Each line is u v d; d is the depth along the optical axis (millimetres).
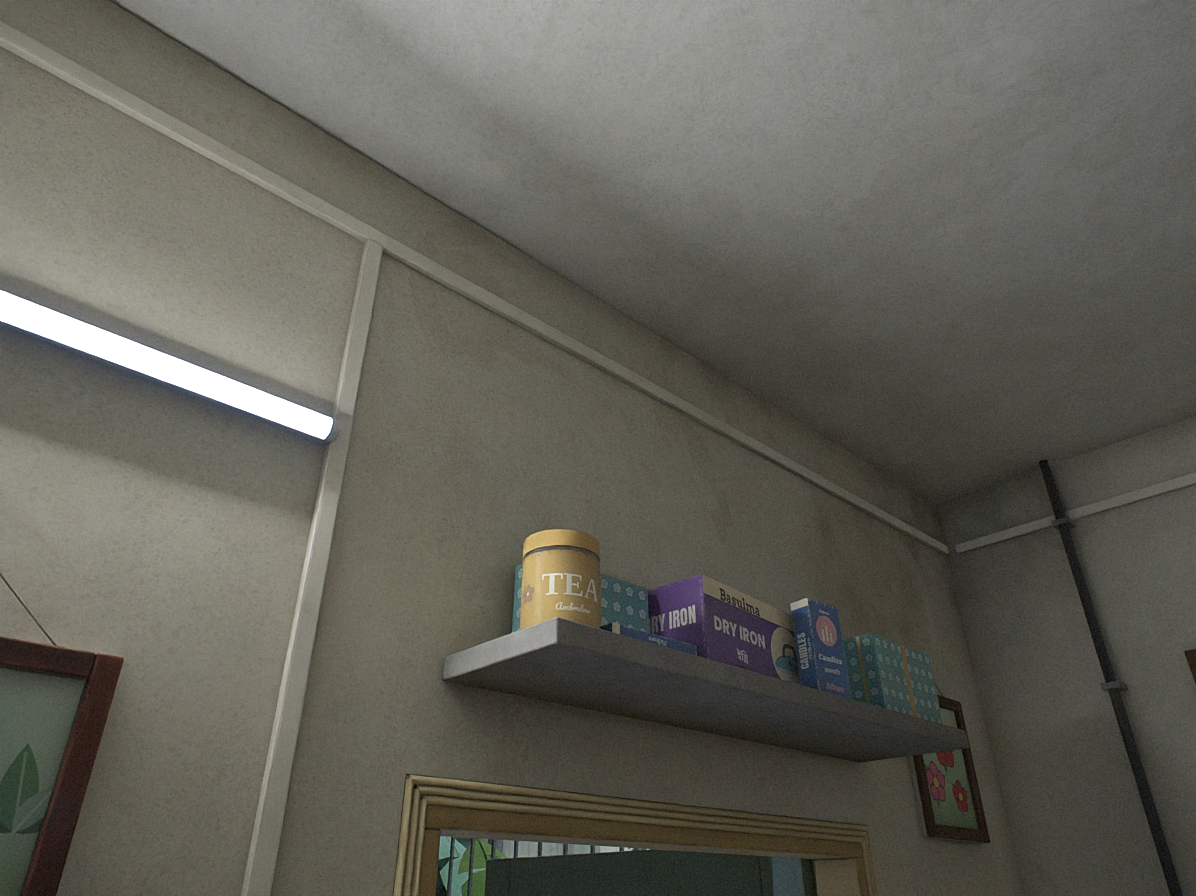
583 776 1096
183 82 1059
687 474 1520
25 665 698
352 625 945
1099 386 1791
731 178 1279
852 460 2033
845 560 1820
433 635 1015
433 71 1115
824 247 1413
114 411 848
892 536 2033
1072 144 1224
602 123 1189
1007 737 1966
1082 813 1800
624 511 1356
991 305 1550
